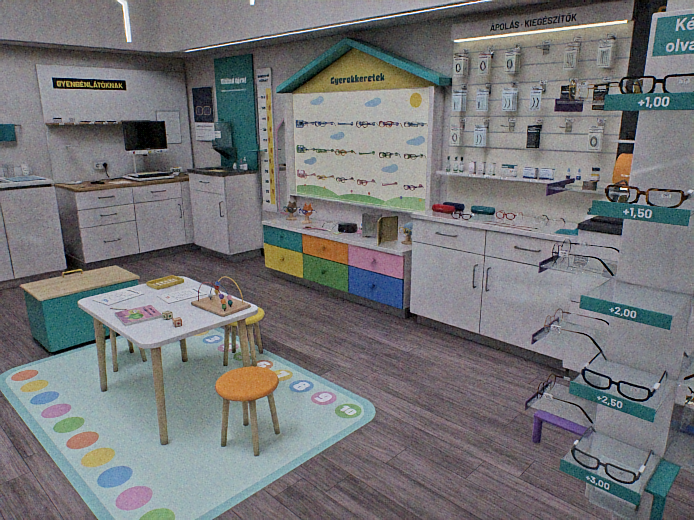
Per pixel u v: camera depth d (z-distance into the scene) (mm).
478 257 3161
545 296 2908
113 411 2596
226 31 4494
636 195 933
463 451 2276
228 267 5053
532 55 3087
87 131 5170
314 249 4219
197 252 5613
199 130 5820
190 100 5857
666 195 899
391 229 3850
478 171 3387
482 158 3449
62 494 2029
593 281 2627
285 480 2101
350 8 3495
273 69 4767
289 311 3912
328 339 3420
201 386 2832
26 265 4478
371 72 3929
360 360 3125
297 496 2012
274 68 4754
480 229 3113
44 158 4958
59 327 3208
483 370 2995
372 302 3960
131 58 5366
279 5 3969
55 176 5036
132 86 5404
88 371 3004
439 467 2174
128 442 2349
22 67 4695
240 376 2320
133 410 2604
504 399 2689
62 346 3242
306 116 4508
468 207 3598
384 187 4052
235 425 2474
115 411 2596
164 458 2238
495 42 3229
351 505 1965
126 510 1943
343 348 3287
